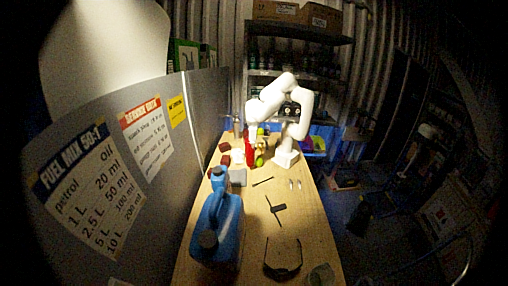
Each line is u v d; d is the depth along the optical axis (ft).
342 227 4.396
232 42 4.238
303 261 1.354
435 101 4.751
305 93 1.937
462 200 1.437
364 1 2.703
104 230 0.490
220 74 3.592
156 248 1.054
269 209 2.028
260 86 4.896
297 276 1.195
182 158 1.916
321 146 5.549
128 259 0.621
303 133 2.244
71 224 0.228
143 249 0.854
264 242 1.584
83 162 0.413
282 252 1.469
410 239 3.180
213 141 3.489
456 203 1.719
